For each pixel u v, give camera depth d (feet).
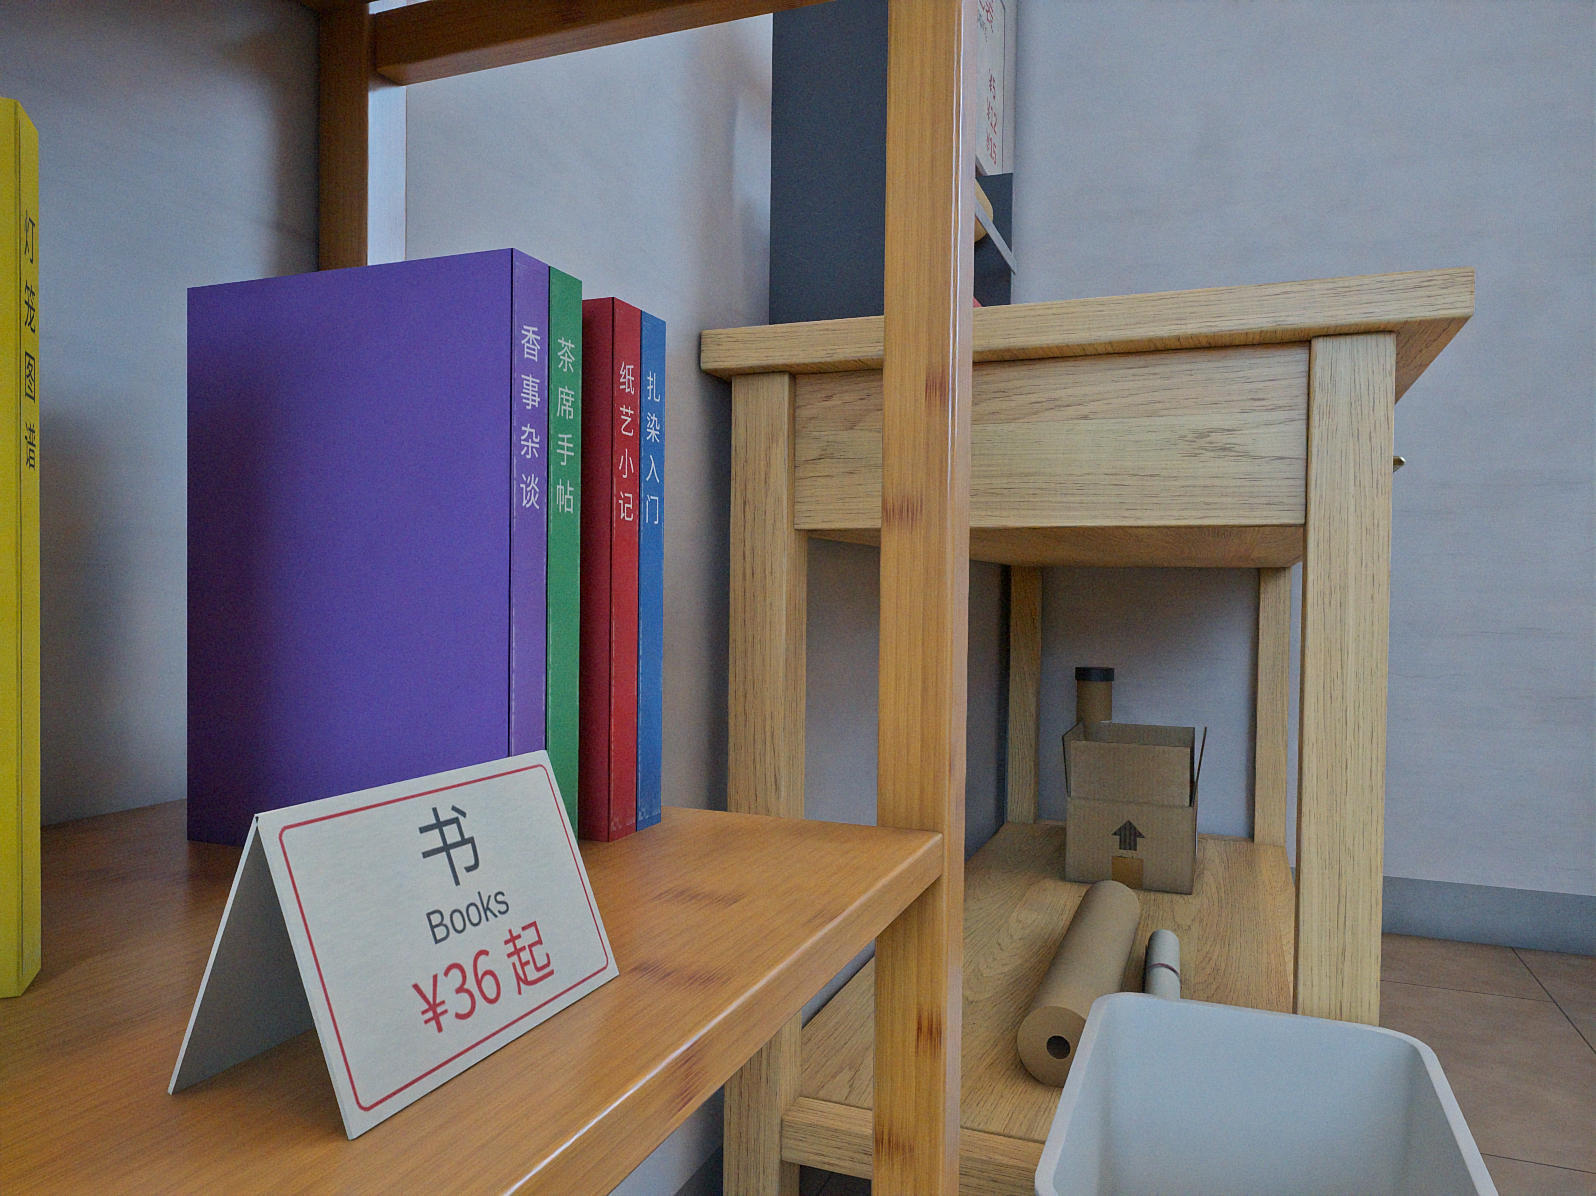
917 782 1.482
